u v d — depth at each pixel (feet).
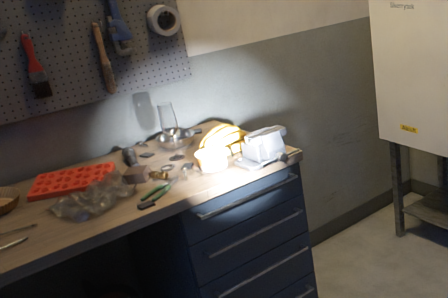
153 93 7.630
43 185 6.349
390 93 9.297
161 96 7.722
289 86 9.299
